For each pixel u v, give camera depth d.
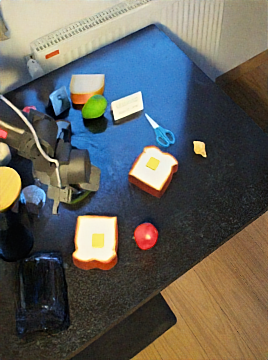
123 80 1.517
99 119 1.408
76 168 0.925
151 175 1.239
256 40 2.653
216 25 2.203
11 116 0.871
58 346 0.988
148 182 1.224
